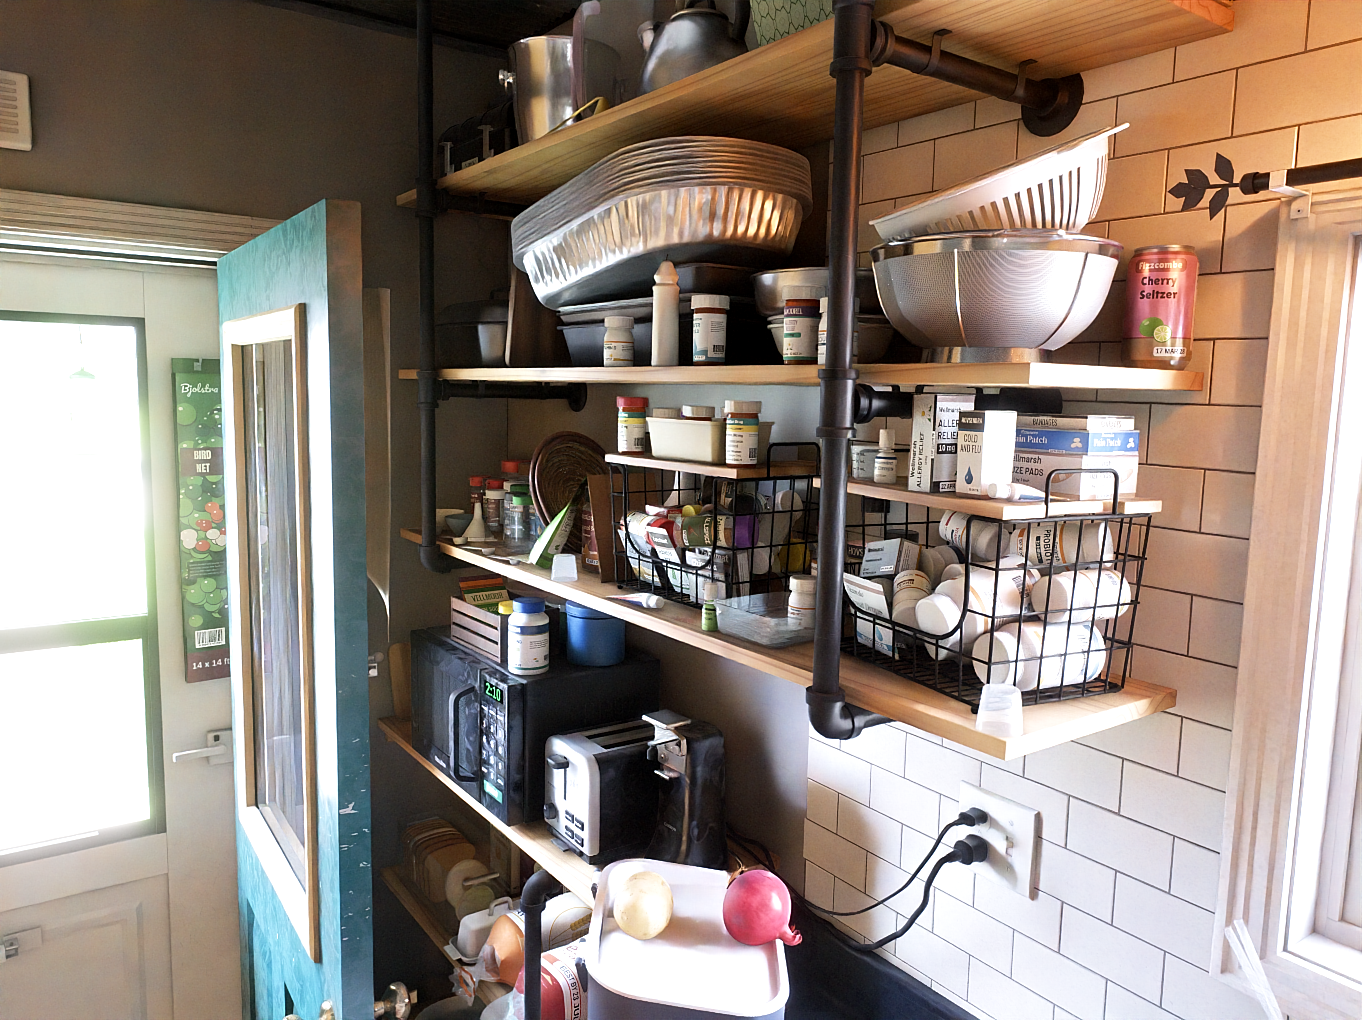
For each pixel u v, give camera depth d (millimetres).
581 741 1595
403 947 2314
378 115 2072
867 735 1425
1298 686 946
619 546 1575
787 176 1319
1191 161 1011
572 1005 1672
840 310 965
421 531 2052
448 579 2278
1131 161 1062
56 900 1999
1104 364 1100
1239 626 996
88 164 1785
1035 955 1213
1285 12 933
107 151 1799
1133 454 996
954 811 1304
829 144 1428
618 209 1315
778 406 1547
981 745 900
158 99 1837
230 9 1890
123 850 2053
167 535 2035
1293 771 953
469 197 1857
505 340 1823
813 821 1530
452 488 2259
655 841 1540
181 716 2089
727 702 1693
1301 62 925
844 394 971
